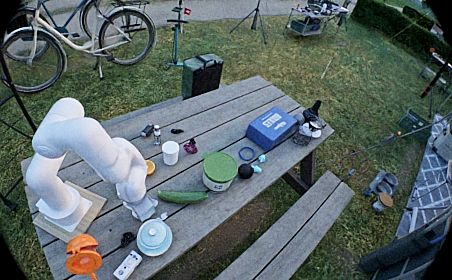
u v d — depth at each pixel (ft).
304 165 4.632
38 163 1.764
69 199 2.167
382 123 9.613
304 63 12.512
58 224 2.226
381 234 5.611
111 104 7.223
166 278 4.106
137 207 2.138
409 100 12.265
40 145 1.354
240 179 3.216
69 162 2.863
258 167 3.321
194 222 2.652
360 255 5.090
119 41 8.116
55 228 2.217
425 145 9.227
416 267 3.309
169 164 3.150
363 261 4.796
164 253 2.339
